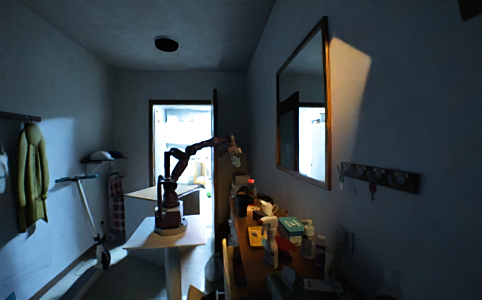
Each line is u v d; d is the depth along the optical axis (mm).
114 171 3025
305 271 727
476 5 276
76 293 1440
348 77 691
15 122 1385
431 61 391
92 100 2453
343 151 729
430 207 397
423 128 418
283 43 1392
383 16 515
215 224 2250
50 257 1675
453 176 350
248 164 3075
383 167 539
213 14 1722
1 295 1125
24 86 1457
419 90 425
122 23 1792
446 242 354
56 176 1836
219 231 3079
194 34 2058
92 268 1809
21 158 1364
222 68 3068
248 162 3075
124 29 1897
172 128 6646
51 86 1761
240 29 1975
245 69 3117
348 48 683
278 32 1501
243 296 769
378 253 542
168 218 1288
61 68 1882
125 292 1697
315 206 943
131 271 2018
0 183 1206
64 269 1832
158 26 1882
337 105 764
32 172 1473
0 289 1128
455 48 336
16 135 1396
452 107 352
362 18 601
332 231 791
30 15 1439
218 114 3211
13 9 1267
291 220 1054
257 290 633
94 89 2489
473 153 314
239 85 3250
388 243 509
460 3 303
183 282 1886
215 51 2475
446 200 362
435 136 390
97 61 2528
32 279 1435
